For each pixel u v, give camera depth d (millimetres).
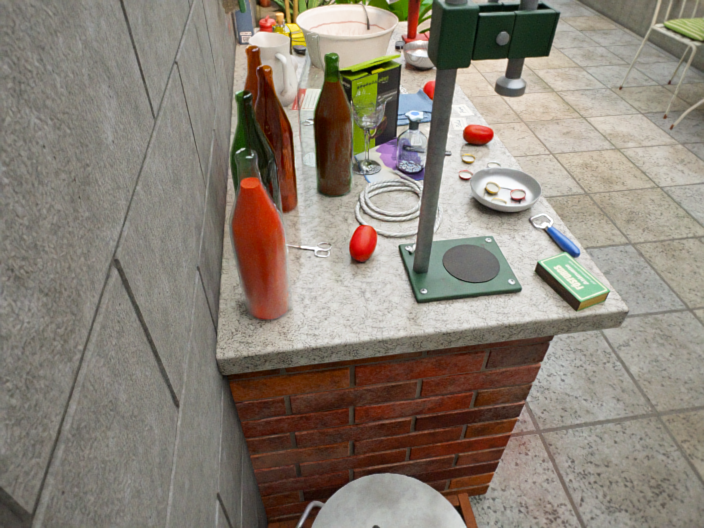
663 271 2082
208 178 876
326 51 1552
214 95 1061
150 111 524
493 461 1267
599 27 4480
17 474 228
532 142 2901
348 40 1505
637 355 1758
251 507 1006
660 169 2685
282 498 1217
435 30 618
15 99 259
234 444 868
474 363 949
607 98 3353
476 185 1092
